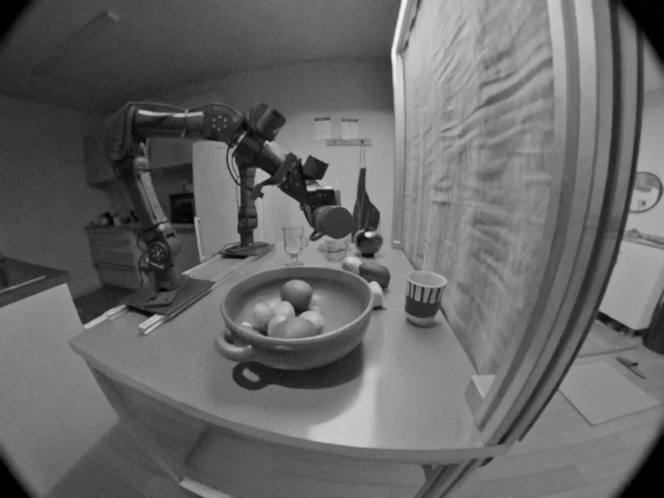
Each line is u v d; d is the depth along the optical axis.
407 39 0.692
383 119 1.675
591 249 0.098
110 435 0.659
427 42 0.482
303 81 1.670
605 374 0.833
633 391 0.653
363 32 1.213
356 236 0.857
